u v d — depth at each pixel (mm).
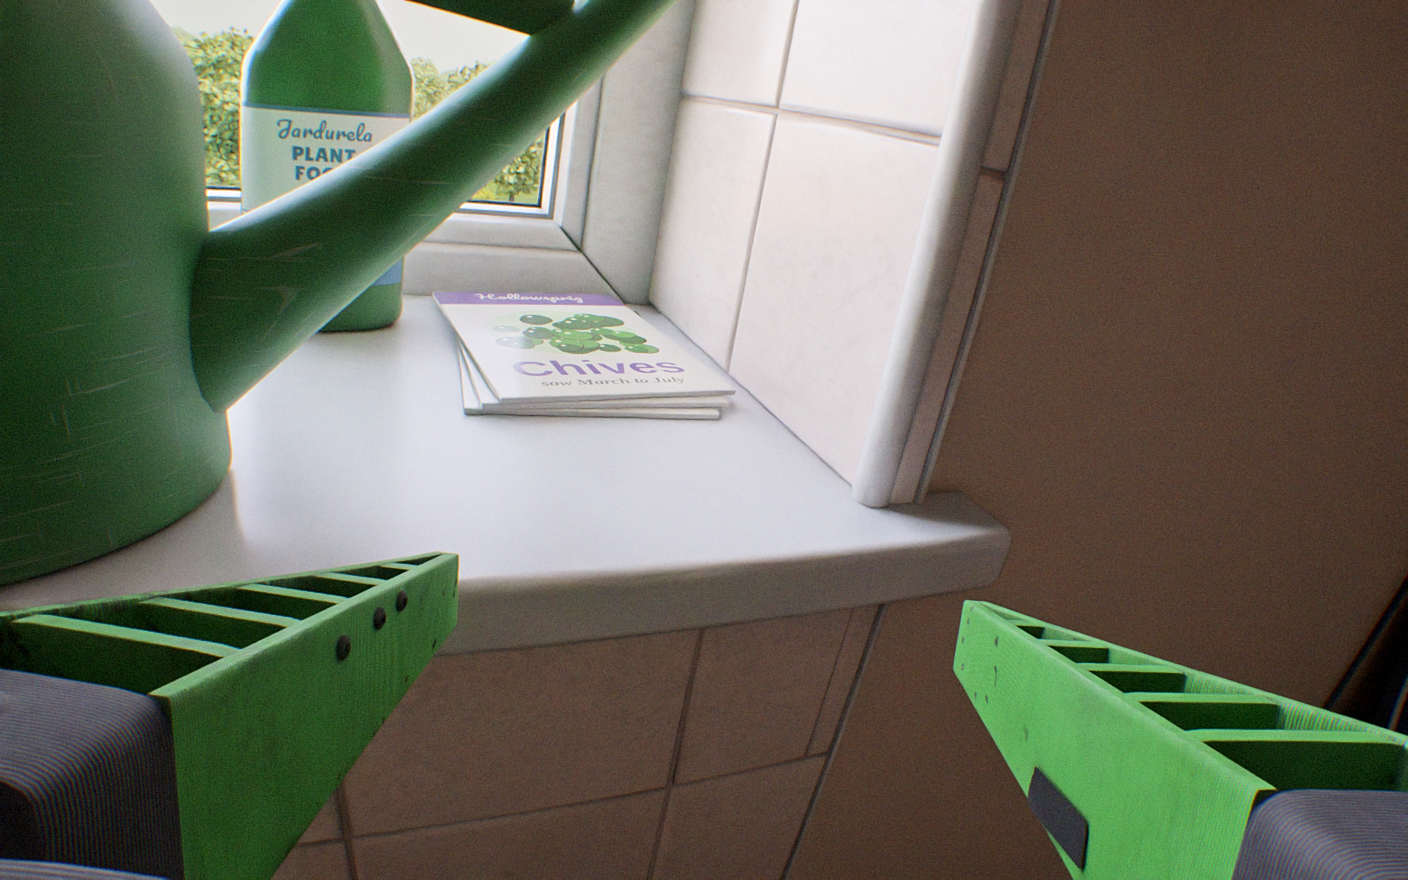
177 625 73
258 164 236
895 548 199
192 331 142
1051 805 83
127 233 121
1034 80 176
